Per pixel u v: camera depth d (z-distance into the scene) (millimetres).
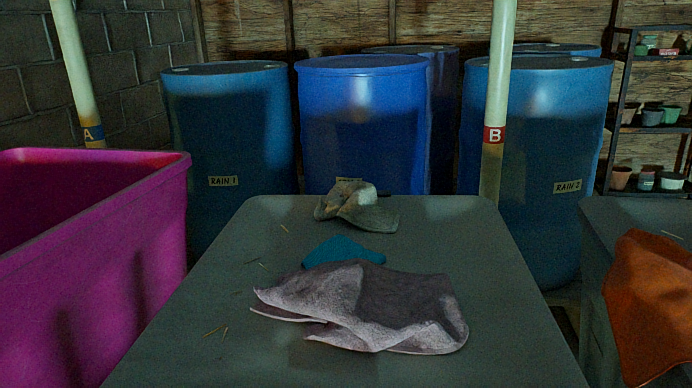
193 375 497
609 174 2962
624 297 608
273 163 2053
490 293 619
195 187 2037
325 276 575
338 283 558
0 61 1796
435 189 2705
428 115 2513
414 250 728
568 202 1813
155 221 852
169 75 1887
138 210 798
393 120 1831
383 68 1734
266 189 2062
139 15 2677
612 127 2899
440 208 886
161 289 921
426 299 595
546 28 3056
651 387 583
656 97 3112
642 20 2957
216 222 2065
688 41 2780
